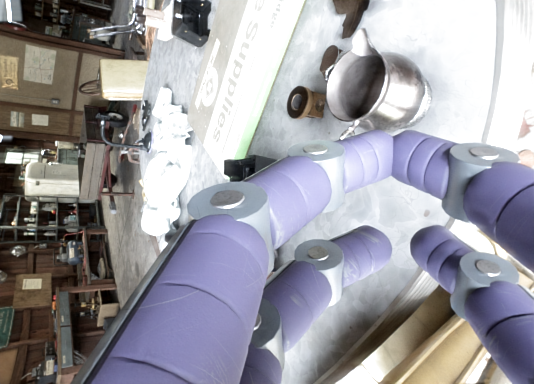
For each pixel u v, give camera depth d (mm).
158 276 61
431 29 328
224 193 86
